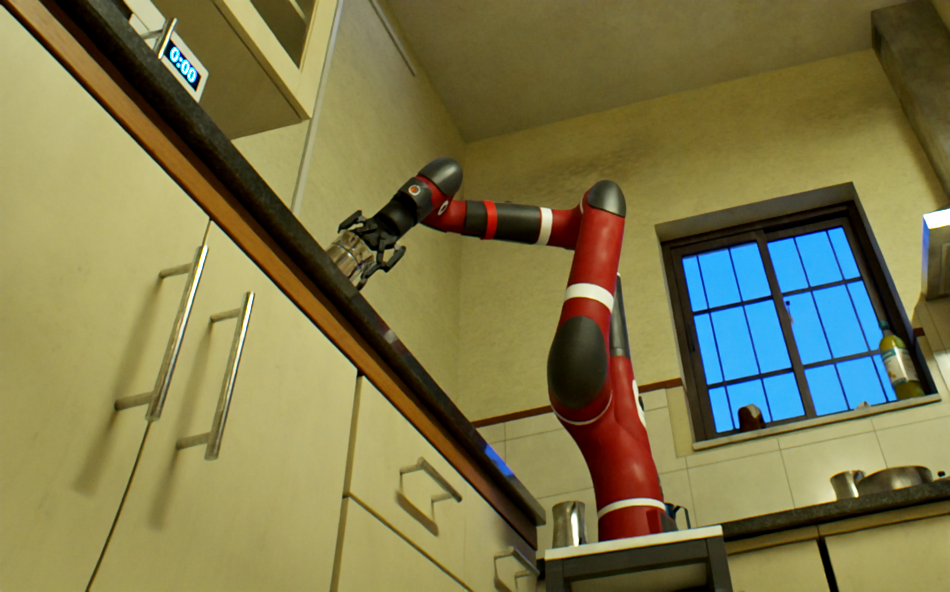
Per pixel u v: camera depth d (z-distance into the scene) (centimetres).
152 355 79.8
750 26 359.0
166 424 79.5
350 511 108.3
